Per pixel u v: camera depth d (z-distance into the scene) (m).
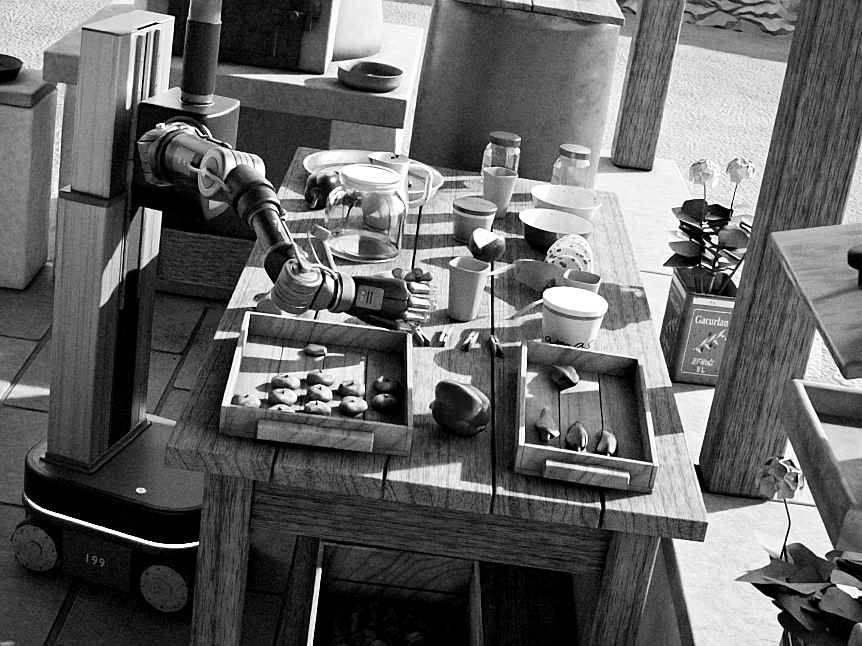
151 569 3.036
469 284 2.631
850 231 1.174
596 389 2.453
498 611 2.889
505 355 2.554
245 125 5.194
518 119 3.567
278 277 2.353
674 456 2.279
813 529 2.466
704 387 2.964
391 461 2.136
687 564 2.303
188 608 3.102
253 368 2.341
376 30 4.693
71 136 4.493
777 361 2.441
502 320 2.702
